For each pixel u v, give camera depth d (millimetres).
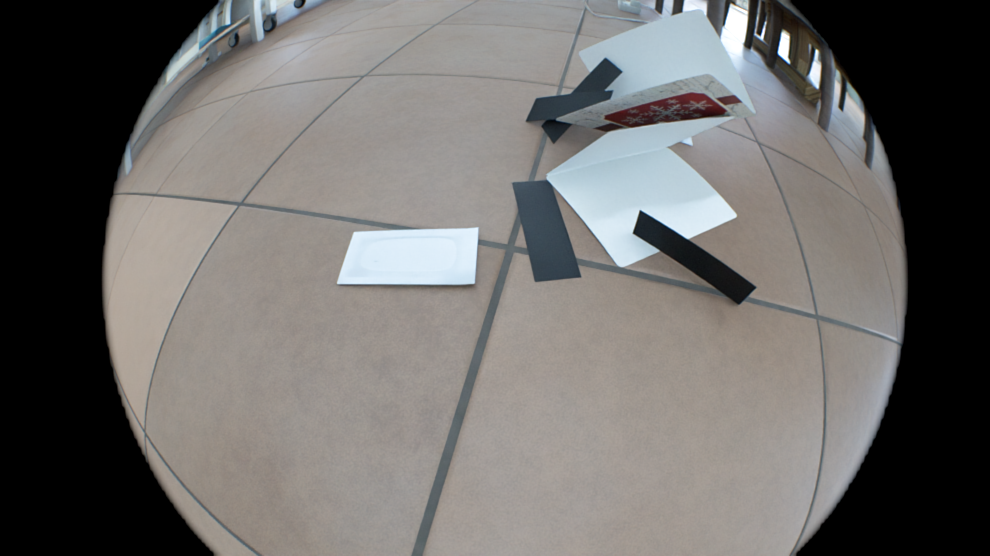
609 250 324
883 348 250
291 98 527
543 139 425
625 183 376
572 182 374
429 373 260
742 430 229
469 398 253
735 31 1204
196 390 232
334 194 367
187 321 271
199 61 1385
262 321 278
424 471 220
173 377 234
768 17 802
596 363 266
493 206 354
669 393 251
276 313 283
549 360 268
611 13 891
